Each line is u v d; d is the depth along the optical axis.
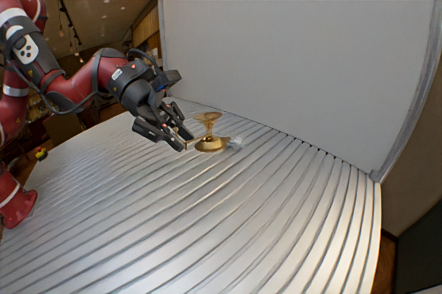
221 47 0.625
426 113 0.265
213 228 0.294
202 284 0.196
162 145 0.563
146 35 2.250
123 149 0.556
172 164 0.466
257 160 0.479
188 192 0.372
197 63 0.803
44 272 0.118
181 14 0.676
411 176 0.412
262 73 0.548
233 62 0.624
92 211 0.299
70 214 0.275
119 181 0.405
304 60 0.393
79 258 0.186
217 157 0.485
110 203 0.331
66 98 0.200
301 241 0.237
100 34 2.391
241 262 0.222
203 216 0.319
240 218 0.304
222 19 0.526
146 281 0.182
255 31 0.461
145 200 0.348
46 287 0.095
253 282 0.186
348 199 0.292
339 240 0.212
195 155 0.499
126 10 1.706
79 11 1.004
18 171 1.502
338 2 0.193
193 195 0.364
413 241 0.316
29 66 0.112
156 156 0.505
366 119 0.308
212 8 0.520
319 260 0.200
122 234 0.264
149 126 0.251
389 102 0.223
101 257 0.202
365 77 0.258
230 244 0.255
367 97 0.279
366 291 0.103
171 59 0.983
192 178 0.415
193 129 0.655
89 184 0.387
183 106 0.941
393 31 0.124
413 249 0.284
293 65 0.434
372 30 0.170
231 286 0.191
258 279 0.189
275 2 0.330
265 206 0.324
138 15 2.158
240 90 0.677
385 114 0.247
